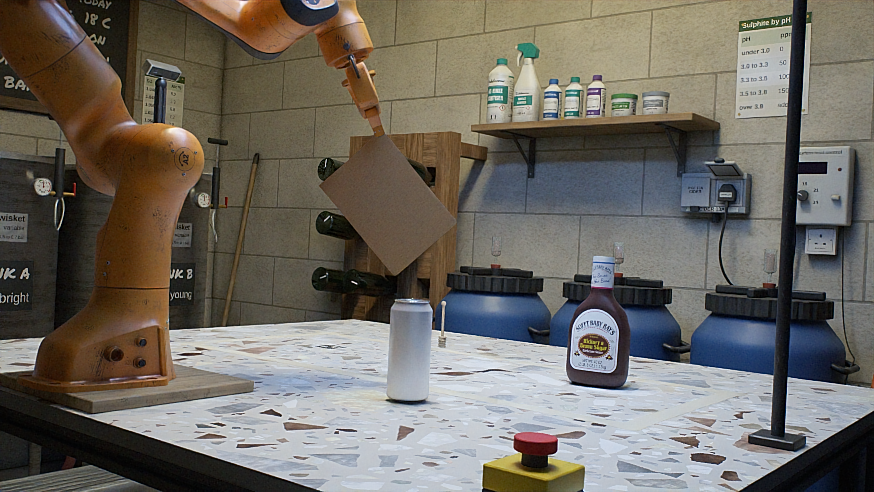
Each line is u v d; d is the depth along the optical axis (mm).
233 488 934
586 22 2927
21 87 3403
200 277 3289
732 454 1079
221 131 4175
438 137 3031
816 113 2450
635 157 2798
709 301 2278
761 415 1356
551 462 779
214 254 4181
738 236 2579
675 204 2707
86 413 1124
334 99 3688
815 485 2097
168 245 1298
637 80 2802
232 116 4124
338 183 1500
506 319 2640
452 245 3027
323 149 3721
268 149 3951
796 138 1143
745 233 2566
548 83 3015
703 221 2649
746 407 1421
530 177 3038
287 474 887
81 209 3056
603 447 1081
